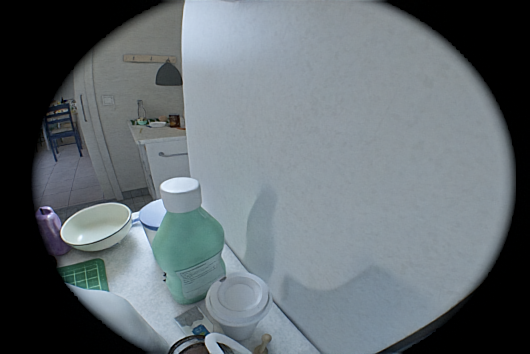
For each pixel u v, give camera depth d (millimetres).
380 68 127
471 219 107
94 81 1323
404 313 156
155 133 1295
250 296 244
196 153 490
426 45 100
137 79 1500
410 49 108
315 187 205
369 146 150
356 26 128
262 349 240
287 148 224
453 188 113
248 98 257
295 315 313
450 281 122
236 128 302
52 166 2400
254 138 271
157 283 364
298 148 210
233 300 236
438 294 130
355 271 191
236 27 237
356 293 196
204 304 339
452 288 121
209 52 310
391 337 170
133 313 172
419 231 135
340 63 148
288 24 174
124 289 339
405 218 141
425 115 115
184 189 230
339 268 208
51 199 1759
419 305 144
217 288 242
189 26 351
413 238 140
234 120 301
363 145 154
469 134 99
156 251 252
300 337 300
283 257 293
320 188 200
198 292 322
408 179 134
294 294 297
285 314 342
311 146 195
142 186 1999
